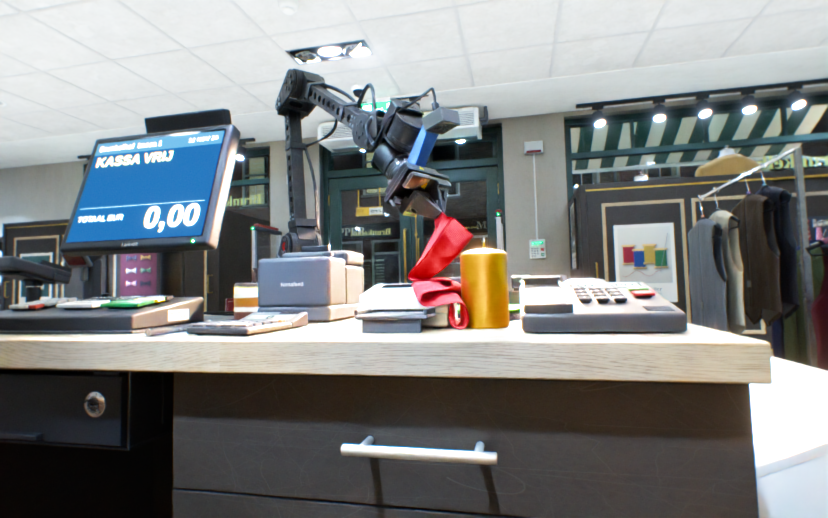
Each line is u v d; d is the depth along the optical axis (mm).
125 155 1007
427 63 3460
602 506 498
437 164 5080
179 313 814
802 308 2302
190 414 615
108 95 3890
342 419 568
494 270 664
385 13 2816
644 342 480
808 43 3294
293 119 1213
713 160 4065
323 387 576
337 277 877
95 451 1146
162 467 1315
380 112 832
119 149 1018
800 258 2150
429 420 545
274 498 583
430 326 684
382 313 674
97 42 3067
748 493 469
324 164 5378
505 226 4882
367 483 557
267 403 592
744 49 3359
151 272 4640
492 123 4870
